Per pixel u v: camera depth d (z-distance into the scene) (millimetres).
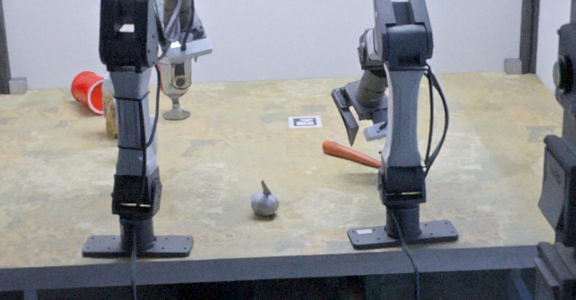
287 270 2066
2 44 2913
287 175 2397
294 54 2999
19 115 2808
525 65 2997
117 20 1963
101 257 2057
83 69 2989
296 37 2983
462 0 2966
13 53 2965
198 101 2872
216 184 2362
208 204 2267
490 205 2225
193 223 2184
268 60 3002
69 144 2607
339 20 2971
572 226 894
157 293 3638
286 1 2946
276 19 2963
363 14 2968
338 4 2955
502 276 3683
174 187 2353
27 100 2917
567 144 922
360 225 2155
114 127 2615
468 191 2292
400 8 2015
